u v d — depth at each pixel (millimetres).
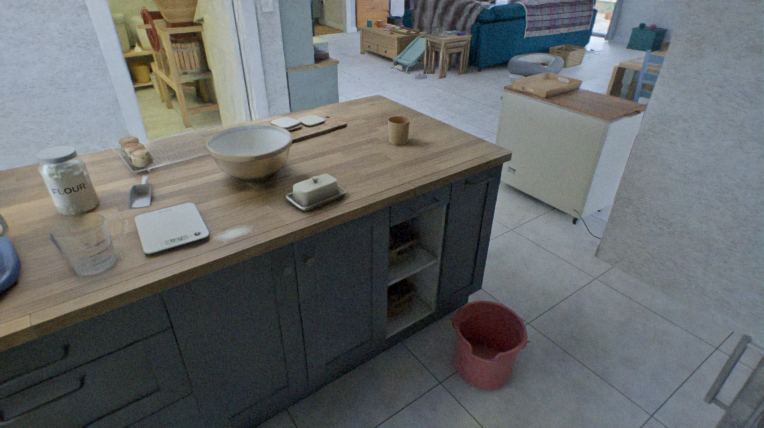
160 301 1177
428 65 6207
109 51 2756
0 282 1070
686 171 2160
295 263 1403
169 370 1293
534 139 3004
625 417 1810
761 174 1935
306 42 3510
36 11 2506
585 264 2639
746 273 2094
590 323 2238
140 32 5174
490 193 1890
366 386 1908
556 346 2109
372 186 1554
